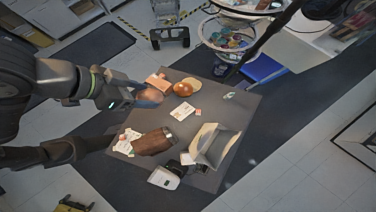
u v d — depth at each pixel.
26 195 1.533
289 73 1.744
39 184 1.552
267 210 1.451
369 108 1.612
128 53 1.851
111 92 0.205
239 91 0.683
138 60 1.827
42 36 1.742
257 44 0.598
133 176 1.546
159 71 0.714
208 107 0.671
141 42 1.879
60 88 0.168
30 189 1.544
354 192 1.466
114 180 1.543
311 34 0.736
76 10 1.800
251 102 0.671
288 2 0.779
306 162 1.534
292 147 1.569
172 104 0.678
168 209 1.474
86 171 1.568
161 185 0.448
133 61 1.826
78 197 1.517
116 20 1.958
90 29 1.939
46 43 1.843
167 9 1.975
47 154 0.678
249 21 0.546
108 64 1.826
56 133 1.661
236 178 1.518
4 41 0.136
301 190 1.481
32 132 1.670
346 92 1.679
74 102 0.254
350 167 1.514
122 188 1.525
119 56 1.845
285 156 1.552
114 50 1.857
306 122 1.620
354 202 1.447
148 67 1.804
